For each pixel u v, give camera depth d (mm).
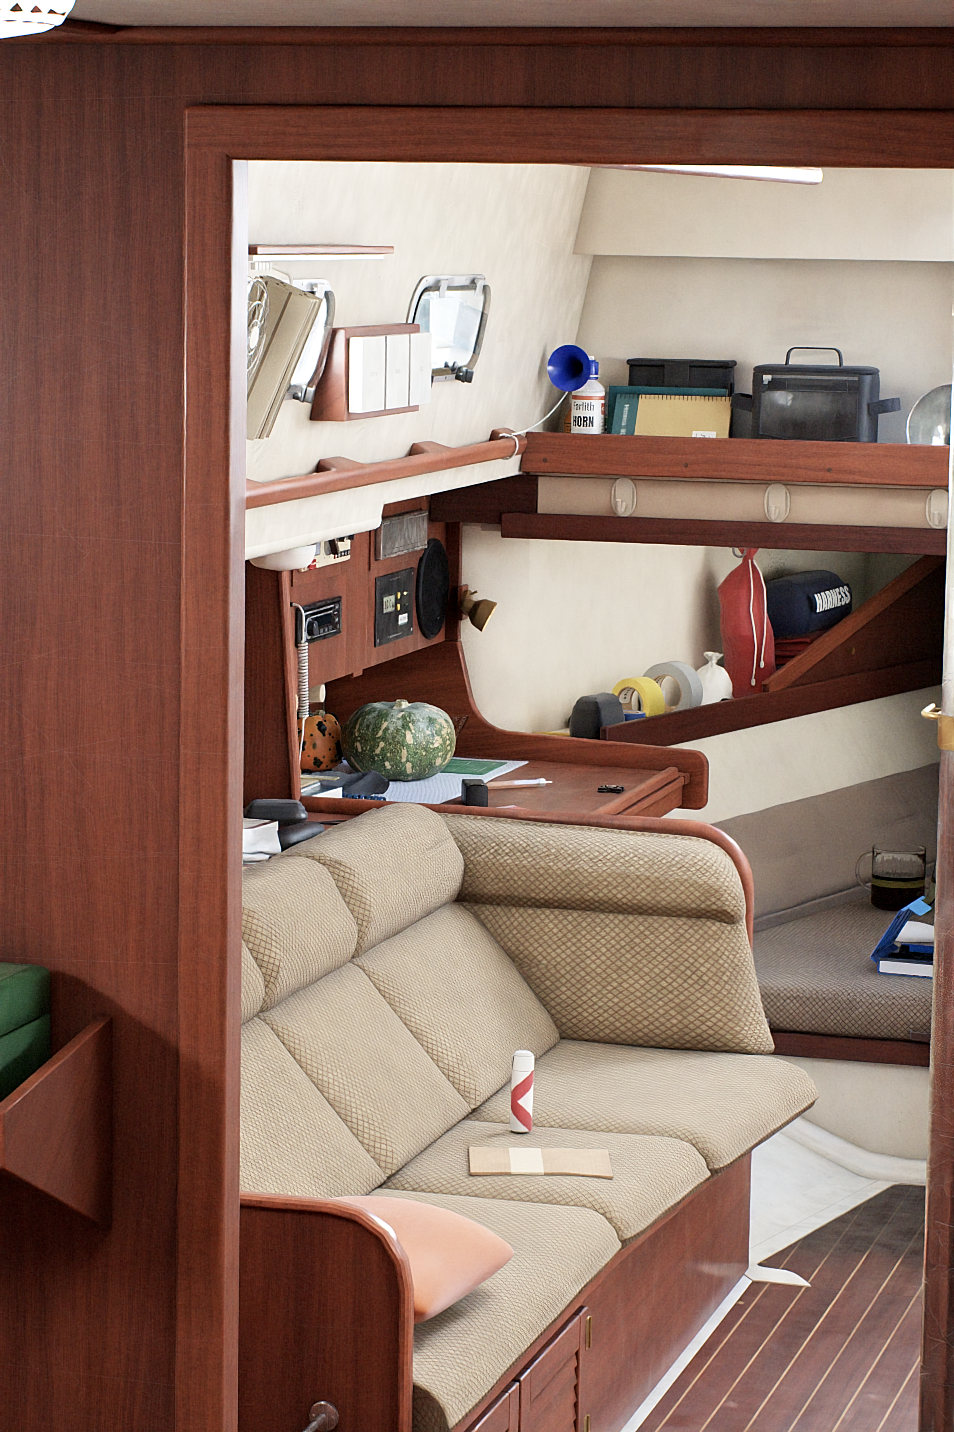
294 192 5616
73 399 2940
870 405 7142
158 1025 2986
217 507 2905
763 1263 6491
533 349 7193
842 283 7325
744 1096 5982
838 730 8360
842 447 7125
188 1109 2974
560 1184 5384
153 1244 3010
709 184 7203
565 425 7453
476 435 6953
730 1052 6249
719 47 2762
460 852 6373
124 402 2929
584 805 6965
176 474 2924
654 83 2779
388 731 7150
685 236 7228
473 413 6894
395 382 6110
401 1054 5686
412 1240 4677
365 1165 5316
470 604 7501
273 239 5578
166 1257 3008
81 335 2932
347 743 7200
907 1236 6682
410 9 2595
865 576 9014
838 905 7958
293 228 5653
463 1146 5587
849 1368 5900
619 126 2778
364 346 5940
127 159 2903
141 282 2912
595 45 2783
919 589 8732
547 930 6340
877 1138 7109
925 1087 7070
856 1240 6650
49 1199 2907
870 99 2736
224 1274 2988
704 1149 5729
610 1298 5461
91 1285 3030
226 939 2951
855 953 7397
